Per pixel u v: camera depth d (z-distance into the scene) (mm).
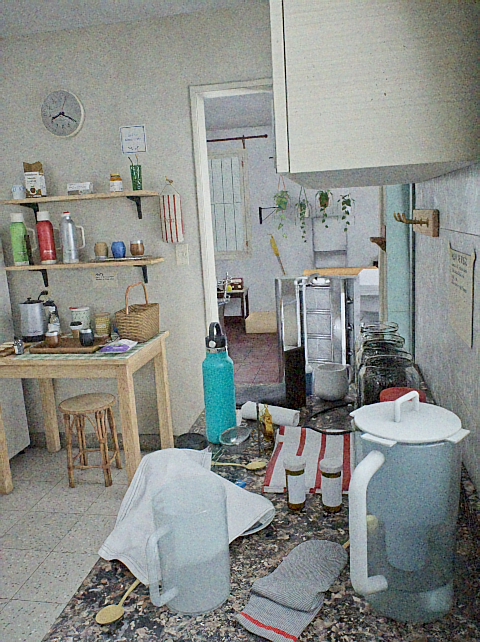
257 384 1676
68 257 3034
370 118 768
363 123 771
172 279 3113
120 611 728
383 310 2917
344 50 757
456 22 725
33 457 3331
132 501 941
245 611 714
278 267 6861
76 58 2964
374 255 6615
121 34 2895
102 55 2935
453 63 735
